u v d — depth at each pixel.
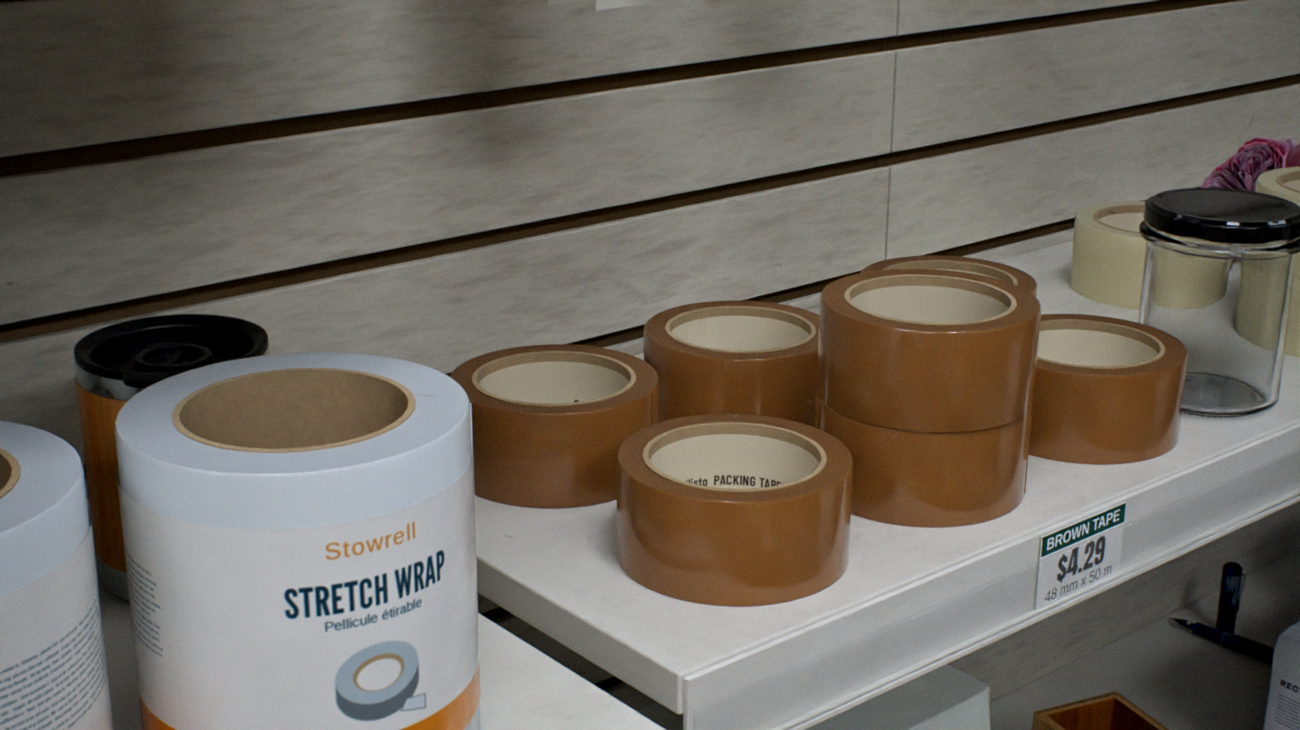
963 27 1.196
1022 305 0.835
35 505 0.522
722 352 0.915
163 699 0.588
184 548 0.560
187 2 0.821
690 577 0.748
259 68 0.854
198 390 0.616
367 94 0.896
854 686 0.763
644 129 1.020
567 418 0.830
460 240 0.972
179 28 0.822
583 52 0.977
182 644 0.573
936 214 1.208
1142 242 1.138
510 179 0.967
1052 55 1.245
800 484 0.751
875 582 0.771
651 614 0.741
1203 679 1.442
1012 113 1.233
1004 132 1.253
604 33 0.983
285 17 0.856
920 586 0.776
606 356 0.908
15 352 0.811
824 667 0.746
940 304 0.882
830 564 0.764
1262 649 1.465
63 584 0.529
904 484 0.821
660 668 0.702
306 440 0.646
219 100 0.844
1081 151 1.295
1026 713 1.389
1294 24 1.437
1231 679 1.442
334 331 0.919
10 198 0.791
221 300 0.875
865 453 0.825
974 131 1.211
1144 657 1.476
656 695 0.708
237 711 0.573
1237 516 0.942
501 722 0.658
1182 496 0.900
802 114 1.100
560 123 0.980
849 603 0.753
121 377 0.706
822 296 0.845
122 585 0.741
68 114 0.799
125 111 0.816
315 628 0.564
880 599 0.760
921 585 0.776
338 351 0.924
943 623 0.794
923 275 0.879
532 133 0.969
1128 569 0.880
